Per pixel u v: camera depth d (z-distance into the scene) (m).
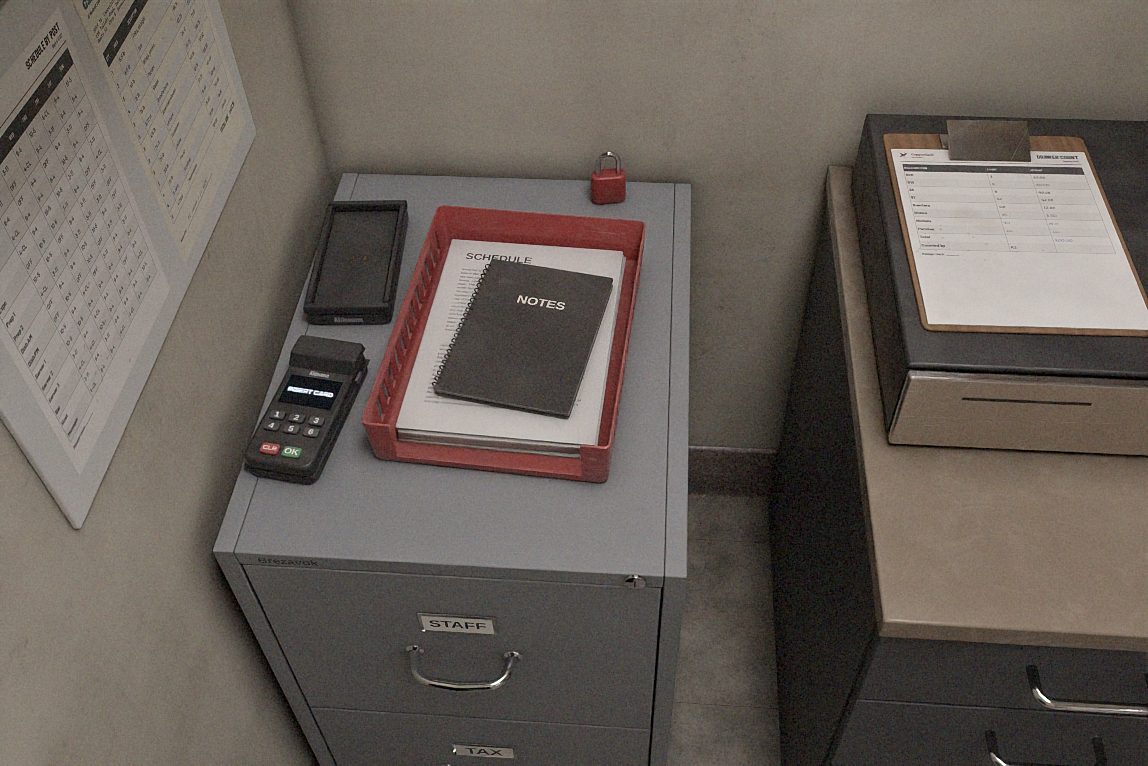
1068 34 1.252
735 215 1.490
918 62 1.294
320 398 1.168
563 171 1.457
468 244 1.329
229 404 1.172
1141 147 1.245
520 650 1.188
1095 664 1.030
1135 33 1.245
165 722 1.047
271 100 1.259
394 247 1.326
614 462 1.141
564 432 1.133
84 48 0.834
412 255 1.360
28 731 0.810
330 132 1.438
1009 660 1.037
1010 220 1.161
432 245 1.304
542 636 1.160
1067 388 1.021
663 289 1.310
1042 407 1.044
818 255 1.495
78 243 0.836
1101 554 1.020
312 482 1.127
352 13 1.303
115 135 0.887
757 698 1.714
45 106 0.783
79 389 0.847
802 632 1.490
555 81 1.352
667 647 1.157
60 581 0.845
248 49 1.182
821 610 1.344
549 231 1.325
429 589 1.104
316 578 1.105
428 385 1.180
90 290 0.857
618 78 1.342
